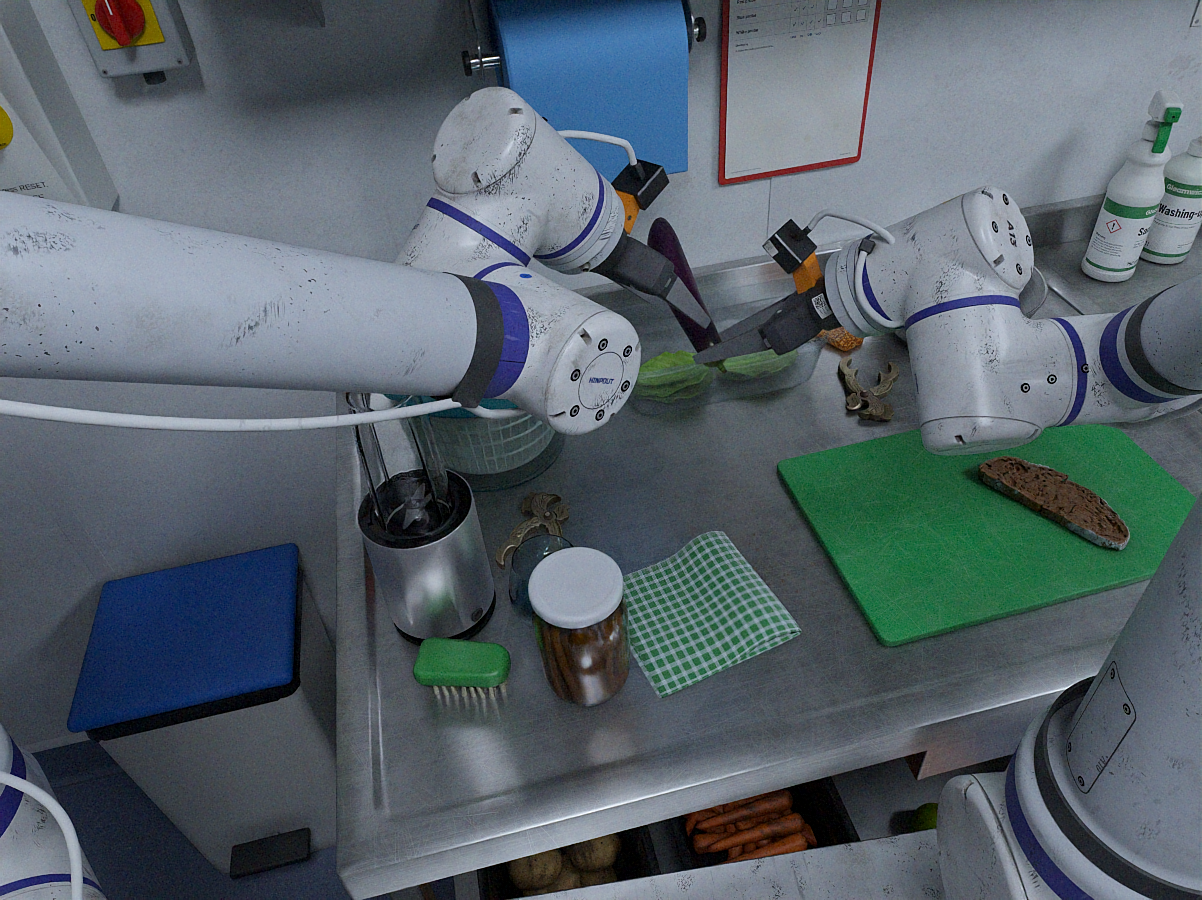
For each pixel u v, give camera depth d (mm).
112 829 1769
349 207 1208
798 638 945
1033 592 955
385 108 1135
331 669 1650
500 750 869
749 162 1291
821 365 1306
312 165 1160
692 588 993
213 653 1368
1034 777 560
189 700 1312
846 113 1276
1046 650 913
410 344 540
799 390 1265
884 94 1283
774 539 1054
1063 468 1094
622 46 978
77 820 1788
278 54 1066
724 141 1262
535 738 877
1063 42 1295
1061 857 531
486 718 897
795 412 1229
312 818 1621
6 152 963
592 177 773
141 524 1476
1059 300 1378
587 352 625
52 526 1437
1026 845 563
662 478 1147
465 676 889
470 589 927
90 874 690
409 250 727
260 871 1552
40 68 966
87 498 1417
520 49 961
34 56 957
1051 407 760
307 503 1529
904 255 804
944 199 1426
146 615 1435
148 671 1350
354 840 803
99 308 401
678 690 903
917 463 1118
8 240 374
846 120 1283
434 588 895
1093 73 1340
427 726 895
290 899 1641
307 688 1441
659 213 1324
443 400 591
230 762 1448
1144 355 680
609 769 838
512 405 1028
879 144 1334
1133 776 478
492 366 596
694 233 1360
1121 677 474
